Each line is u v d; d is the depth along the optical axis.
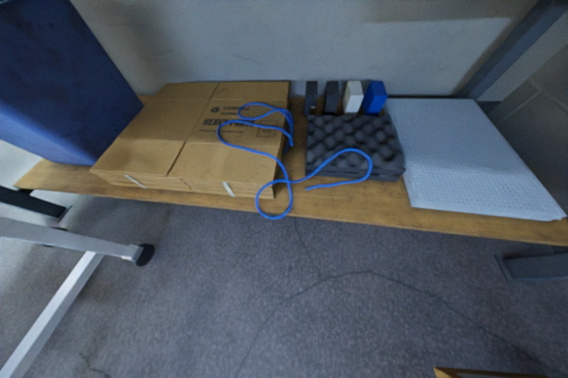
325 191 0.512
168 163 0.500
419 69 0.715
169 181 0.509
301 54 0.727
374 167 0.484
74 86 0.535
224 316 0.510
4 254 0.668
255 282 0.550
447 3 0.552
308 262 0.570
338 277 0.540
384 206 0.474
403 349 0.446
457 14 0.570
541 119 0.643
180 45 0.764
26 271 0.627
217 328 0.497
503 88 0.733
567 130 0.579
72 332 0.519
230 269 0.576
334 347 0.457
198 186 0.505
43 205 0.687
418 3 0.561
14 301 0.577
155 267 0.599
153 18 0.695
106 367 0.472
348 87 0.651
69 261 0.634
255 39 0.705
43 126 0.480
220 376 0.445
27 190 0.650
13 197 0.615
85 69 0.557
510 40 0.551
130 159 0.524
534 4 0.531
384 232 0.603
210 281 0.562
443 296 0.497
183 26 0.703
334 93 0.627
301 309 0.505
